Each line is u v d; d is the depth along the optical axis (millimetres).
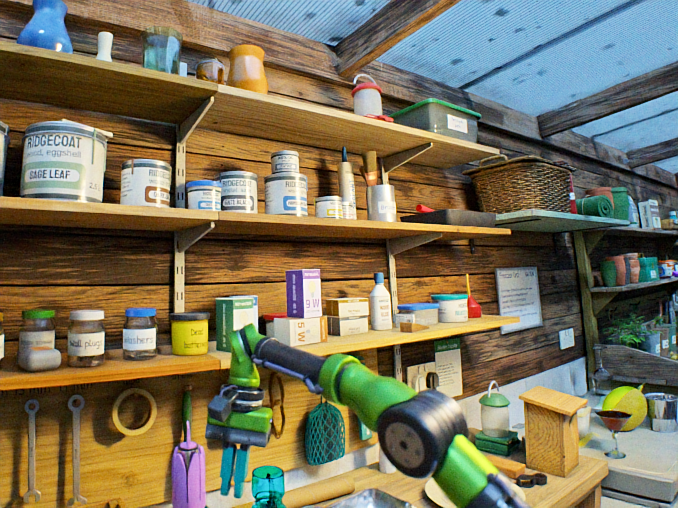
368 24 1318
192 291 1084
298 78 1388
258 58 1103
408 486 1064
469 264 1654
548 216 1404
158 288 1043
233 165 1209
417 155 1463
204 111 992
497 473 360
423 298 1490
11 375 667
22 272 902
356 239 1384
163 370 768
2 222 867
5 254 892
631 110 2070
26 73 821
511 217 1424
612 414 1179
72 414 882
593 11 1276
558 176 1546
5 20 974
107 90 914
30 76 834
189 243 1005
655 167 3120
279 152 1094
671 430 1232
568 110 1975
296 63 1355
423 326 1158
